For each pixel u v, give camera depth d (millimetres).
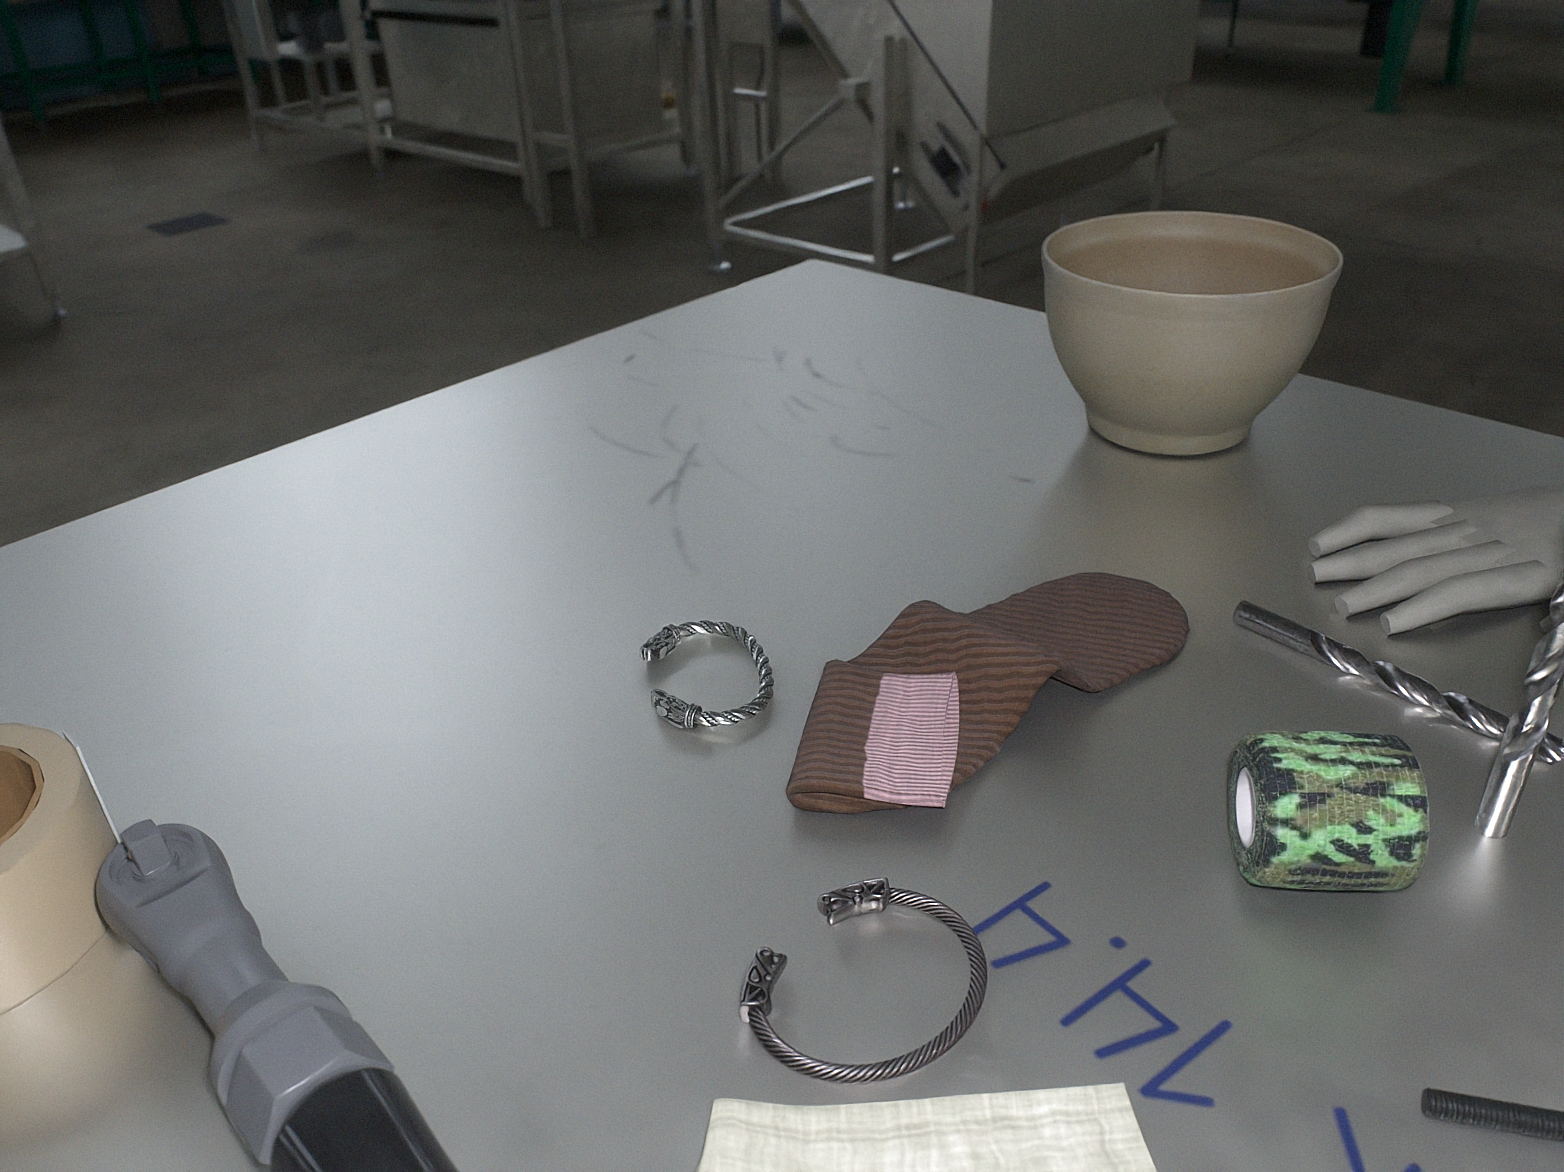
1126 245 739
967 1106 336
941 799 434
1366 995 364
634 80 4576
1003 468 682
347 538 643
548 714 503
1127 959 380
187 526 663
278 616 578
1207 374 628
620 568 604
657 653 529
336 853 436
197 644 559
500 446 736
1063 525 623
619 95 4550
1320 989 367
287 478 710
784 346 864
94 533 660
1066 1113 333
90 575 620
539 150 4120
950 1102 337
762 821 442
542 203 4202
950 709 480
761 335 885
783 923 399
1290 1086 339
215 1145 336
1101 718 485
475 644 550
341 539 642
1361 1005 361
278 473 716
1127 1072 345
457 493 683
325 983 385
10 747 419
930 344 856
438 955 393
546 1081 351
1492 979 367
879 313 917
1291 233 696
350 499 682
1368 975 371
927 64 2969
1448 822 426
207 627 572
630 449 724
